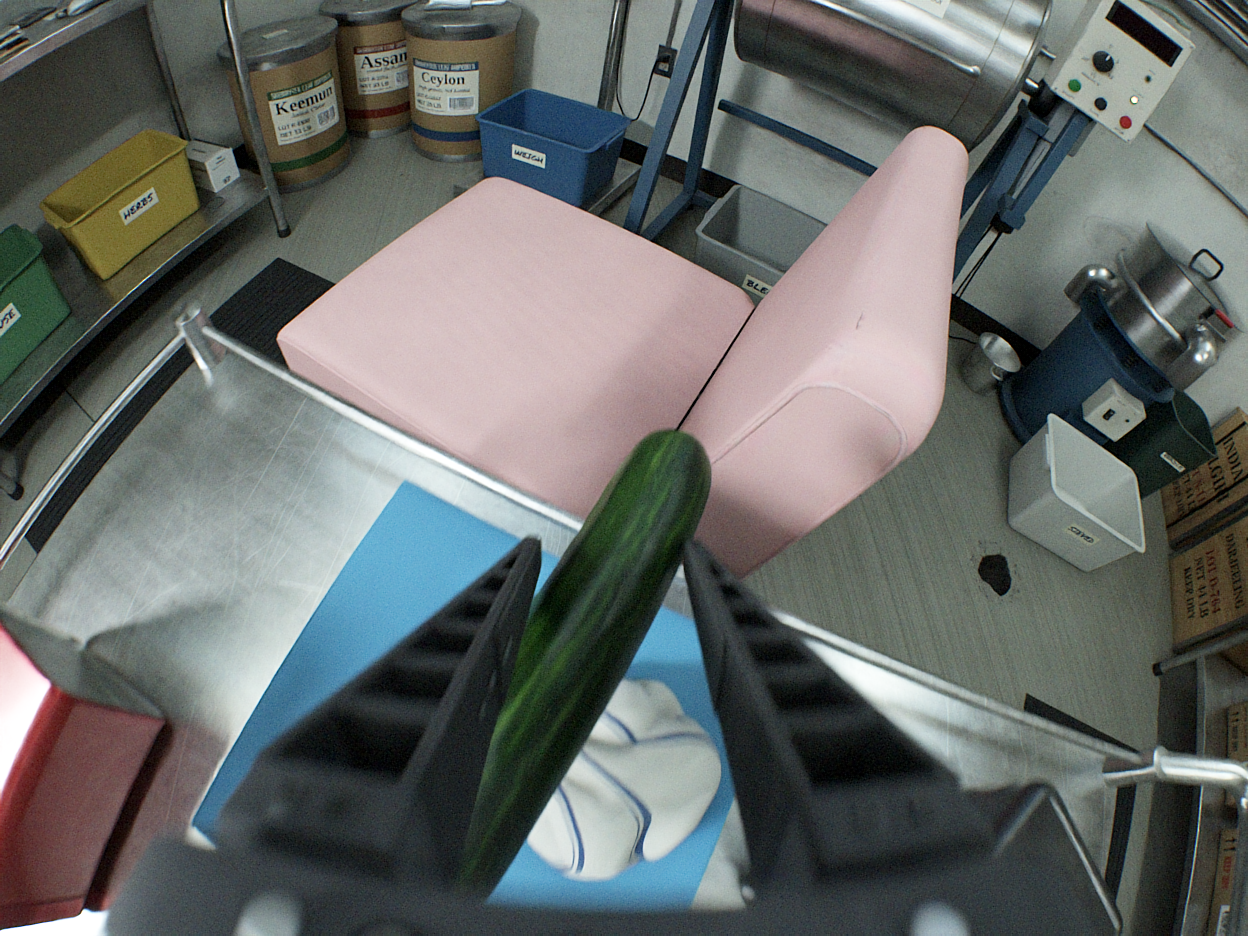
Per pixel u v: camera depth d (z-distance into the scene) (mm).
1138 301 1103
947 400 1623
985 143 1348
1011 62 729
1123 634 1284
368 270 839
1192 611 1269
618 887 208
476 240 907
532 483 697
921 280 376
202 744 202
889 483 1403
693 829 228
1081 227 1357
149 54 1055
